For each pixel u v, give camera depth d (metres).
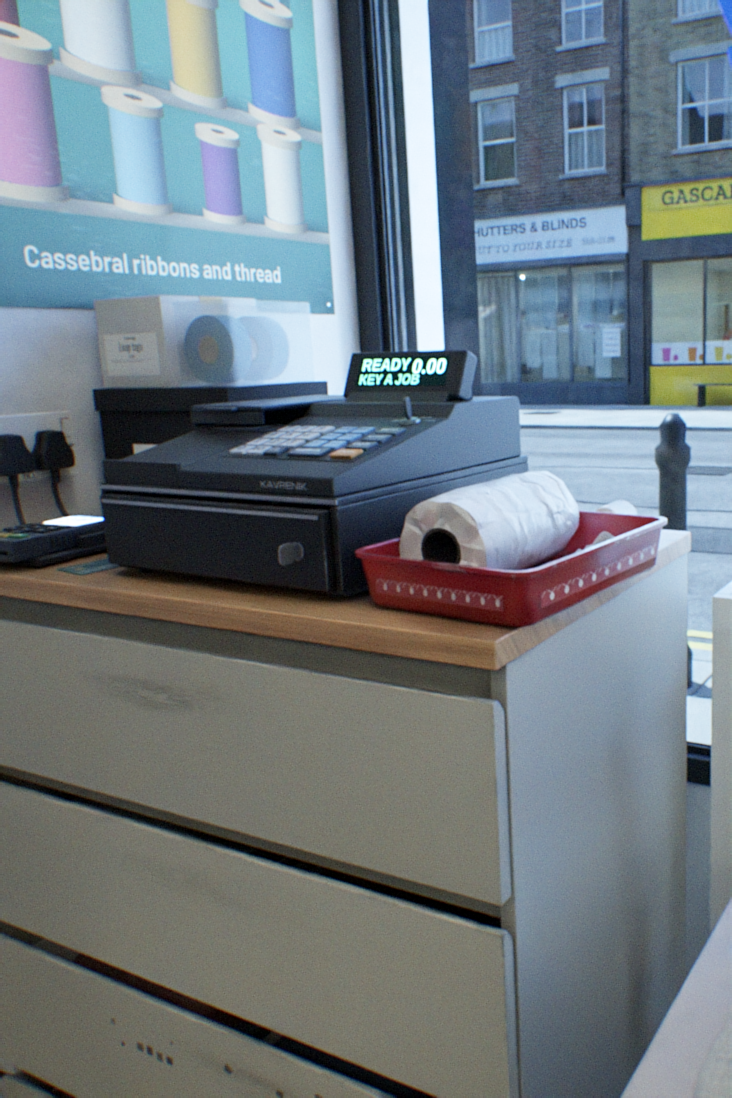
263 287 1.619
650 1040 1.184
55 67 1.258
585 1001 0.985
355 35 1.730
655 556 0.965
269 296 1.633
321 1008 0.943
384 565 0.840
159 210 1.420
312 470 0.888
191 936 1.018
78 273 1.309
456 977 0.849
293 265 1.679
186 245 1.469
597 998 1.015
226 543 0.923
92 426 1.349
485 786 0.791
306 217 1.700
